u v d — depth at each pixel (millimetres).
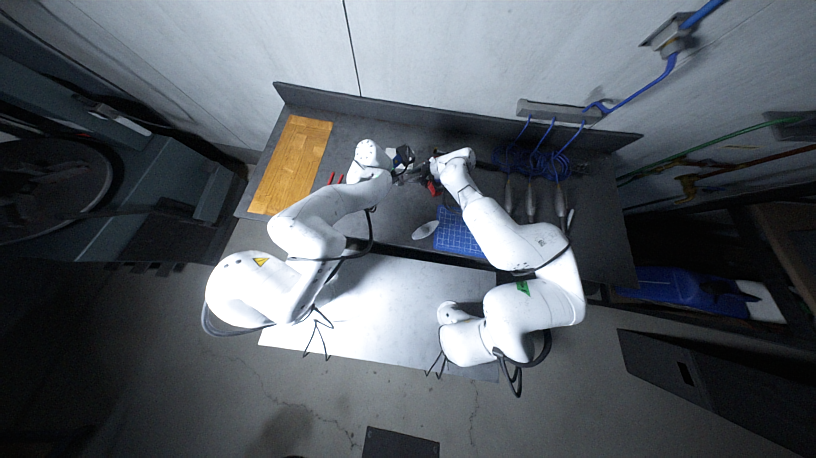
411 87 809
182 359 1400
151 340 1433
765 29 569
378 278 853
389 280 852
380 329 792
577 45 605
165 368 1385
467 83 753
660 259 1464
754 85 678
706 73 651
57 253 998
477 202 392
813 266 931
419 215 814
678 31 535
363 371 1391
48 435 1182
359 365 1401
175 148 1241
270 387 1356
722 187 1019
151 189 1169
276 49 769
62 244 1011
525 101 770
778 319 1150
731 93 699
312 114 963
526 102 755
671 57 536
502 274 1620
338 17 633
